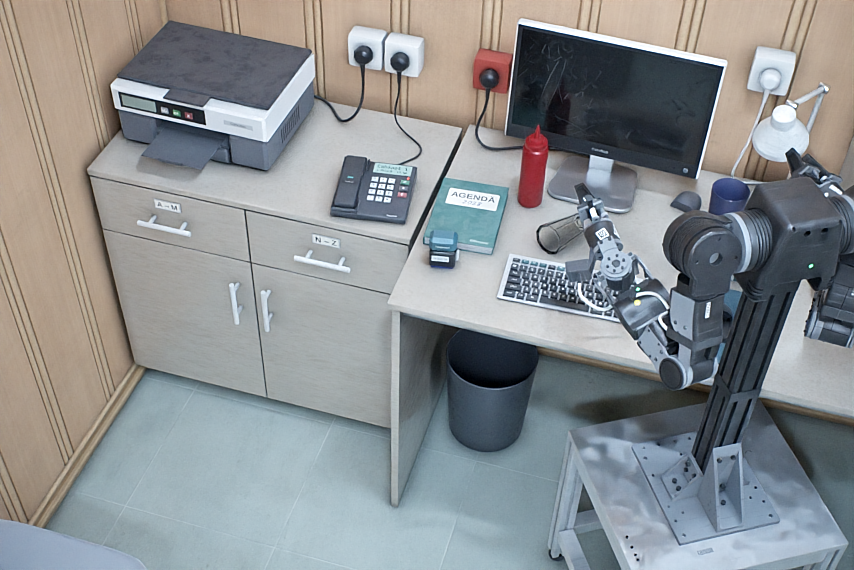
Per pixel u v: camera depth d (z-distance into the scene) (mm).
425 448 2924
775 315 1898
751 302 1900
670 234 1768
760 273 1775
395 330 2333
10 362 2427
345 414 2889
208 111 2461
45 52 2294
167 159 2461
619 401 3060
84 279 2671
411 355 2518
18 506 2598
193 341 2861
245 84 2501
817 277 1861
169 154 2486
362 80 2634
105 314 2810
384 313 2578
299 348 2756
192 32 2650
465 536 2734
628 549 2174
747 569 2160
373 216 2421
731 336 1993
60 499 2762
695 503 2245
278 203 2466
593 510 2635
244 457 2886
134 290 2787
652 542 2187
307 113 2689
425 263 2341
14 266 2358
